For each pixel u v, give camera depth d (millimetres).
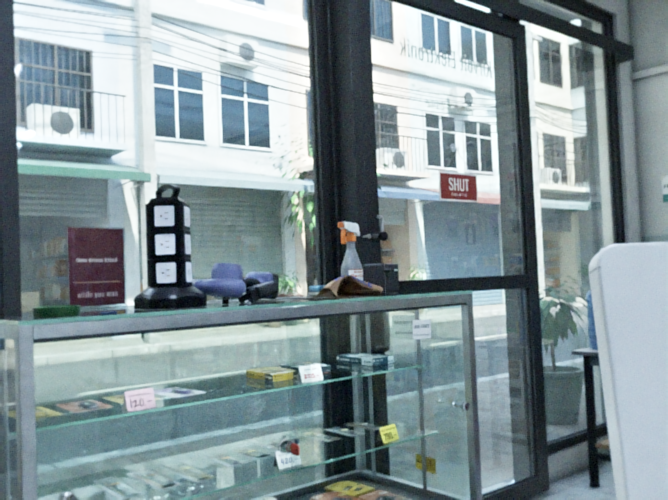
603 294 293
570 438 3377
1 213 1762
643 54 3884
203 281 1558
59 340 1193
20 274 1783
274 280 1734
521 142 3091
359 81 2442
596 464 3112
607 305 292
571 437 3383
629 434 279
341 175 2466
